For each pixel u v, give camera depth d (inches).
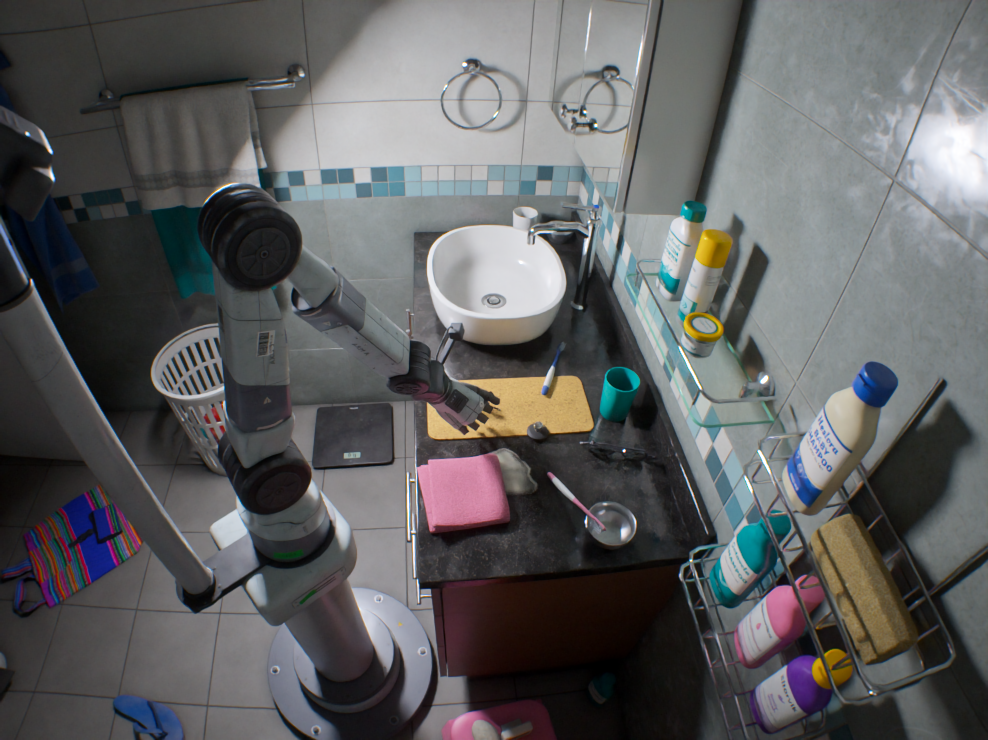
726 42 29.75
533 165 64.13
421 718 55.19
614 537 38.92
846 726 21.66
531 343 53.96
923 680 17.51
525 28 52.80
